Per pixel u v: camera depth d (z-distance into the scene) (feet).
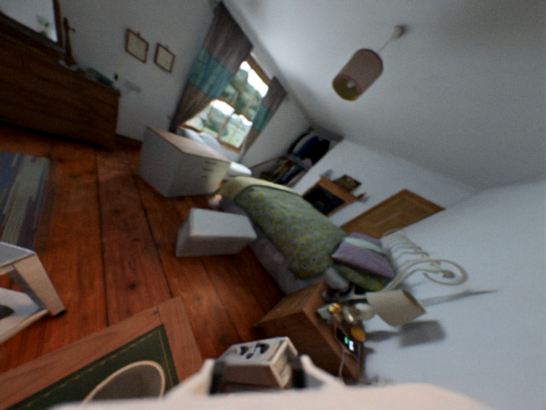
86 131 5.213
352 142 10.493
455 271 2.973
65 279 2.455
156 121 7.036
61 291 2.326
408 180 8.682
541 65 2.474
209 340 2.771
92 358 0.848
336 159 11.206
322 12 3.742
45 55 3.855
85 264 2.744
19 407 0.655
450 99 3.883
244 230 4.371
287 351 1.857
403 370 1.825
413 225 8.211
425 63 3.450
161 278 3.208
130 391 0.819
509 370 1.362
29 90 3.993
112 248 3.192
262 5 4.593
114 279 2.783
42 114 4.438
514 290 2.008
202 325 2.902
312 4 3.704
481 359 1.535
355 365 2.075
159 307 1.191
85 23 4.250
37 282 1.318
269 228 4.752
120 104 5.973
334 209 11.300
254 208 5.182
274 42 5.862
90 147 5.615
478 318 1.921
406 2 2.715
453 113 4.200
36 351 1.826
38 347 1.854
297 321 2.513
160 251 3.691
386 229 9.377
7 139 4.046
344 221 10.921
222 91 7.043
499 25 2.349
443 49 3.026
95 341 0.901
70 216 3.281
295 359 0.336
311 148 12.286
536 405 1.125
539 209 3.401
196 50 5.734
